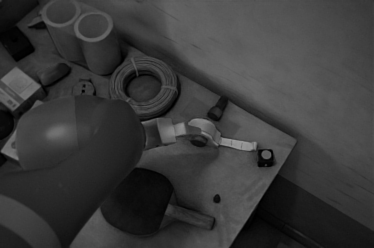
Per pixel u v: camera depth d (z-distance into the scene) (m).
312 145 1.156
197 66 1.182
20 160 0.654
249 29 0.935
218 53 1.075
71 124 0.639
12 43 1.233
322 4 0.767
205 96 1.191
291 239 1.806
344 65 0.853
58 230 0.550
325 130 1.066
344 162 1.130
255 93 1.119
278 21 0.864
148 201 1.065
